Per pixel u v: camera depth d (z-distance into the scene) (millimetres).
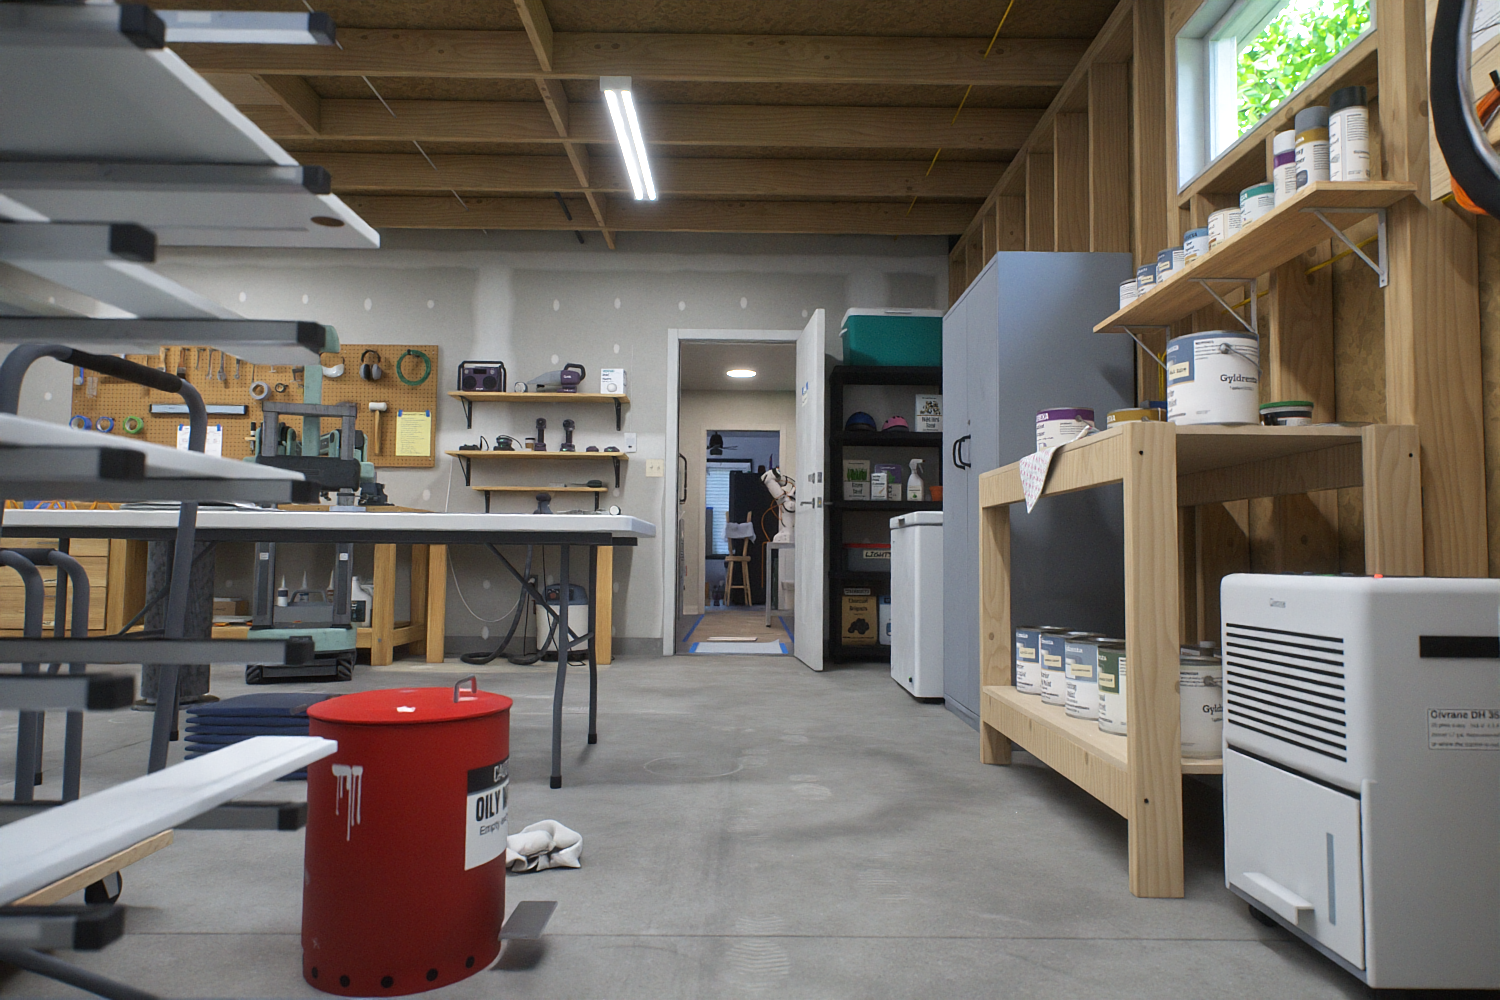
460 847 1397
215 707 2628
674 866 1917
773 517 12512
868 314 5733
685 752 3033
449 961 1383
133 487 875
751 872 1885
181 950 1496
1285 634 1506
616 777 2682
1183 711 1879
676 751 3047
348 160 5116
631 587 6021
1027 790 2579
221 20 901
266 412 4592
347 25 3887
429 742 1375
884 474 5728
